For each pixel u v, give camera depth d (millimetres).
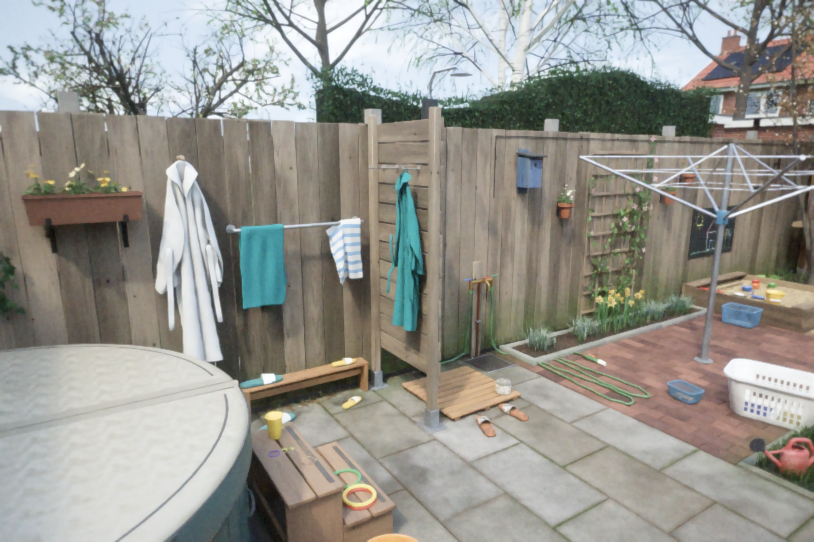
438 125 2799
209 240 2942
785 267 7316
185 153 2880
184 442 1592
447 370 4047
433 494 2561
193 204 2871
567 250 4752
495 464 2811
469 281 4097
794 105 6222
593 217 4864
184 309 2916
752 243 6657
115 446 1566
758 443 2699
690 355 4361
